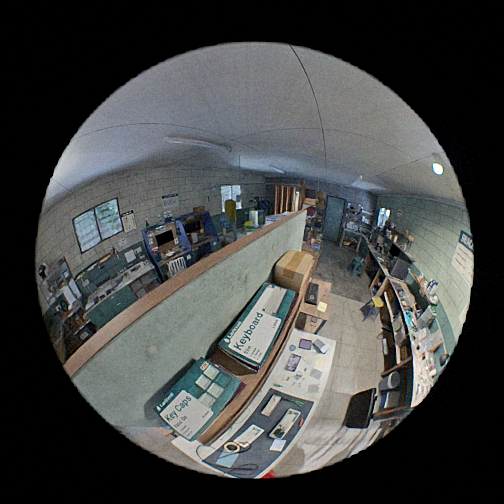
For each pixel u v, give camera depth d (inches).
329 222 192.38
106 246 47.71
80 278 24.35
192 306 8.22
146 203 69.61
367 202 137.33
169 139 30.46
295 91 10.13
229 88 10.01
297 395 19.60
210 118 24.68
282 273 21.25
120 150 17.58
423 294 26.19
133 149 23.78
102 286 42.99
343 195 157.40
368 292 87.84
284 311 14.62
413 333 18.28
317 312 36.79
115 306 45.53
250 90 11.53
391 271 60.58
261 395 20.75
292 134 39.49
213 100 14.39
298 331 39.51
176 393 4.89
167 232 92.25
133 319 4.41
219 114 23.06
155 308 5.54
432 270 21.04
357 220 161.35
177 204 95.64
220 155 75.58
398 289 46.29
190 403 4.45
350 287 97.16
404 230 55.98
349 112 10.89
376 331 52.44
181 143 40.25
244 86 9.69
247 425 11.97
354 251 167.53
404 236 54.72
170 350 6.62
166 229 93.34
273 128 35.72
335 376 37.29
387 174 40.22
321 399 28.09
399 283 52.65
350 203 156.48
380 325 55.14
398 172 27.46
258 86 9.77
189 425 2.47
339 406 20.80
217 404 4.92
